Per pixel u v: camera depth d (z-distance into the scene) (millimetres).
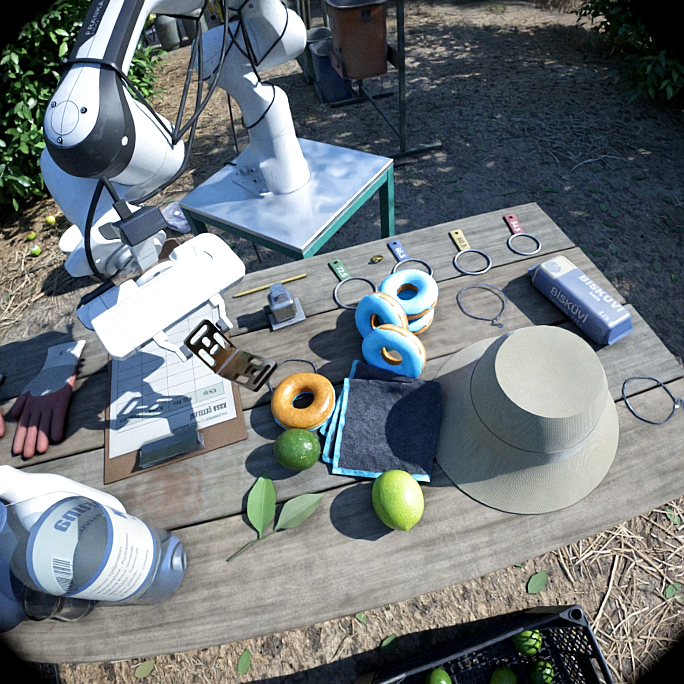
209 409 609
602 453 489
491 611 1005
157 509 531
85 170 362
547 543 448
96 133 339
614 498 465
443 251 757
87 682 976
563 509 468
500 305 665
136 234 359
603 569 1017
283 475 540
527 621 849
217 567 479
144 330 458
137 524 409
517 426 430
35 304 2002
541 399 427
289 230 908
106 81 335
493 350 480
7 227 2567
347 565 465
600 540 1061
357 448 532
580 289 601
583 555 1049
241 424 590
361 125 2660
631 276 1612
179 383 645
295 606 444
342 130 2646
